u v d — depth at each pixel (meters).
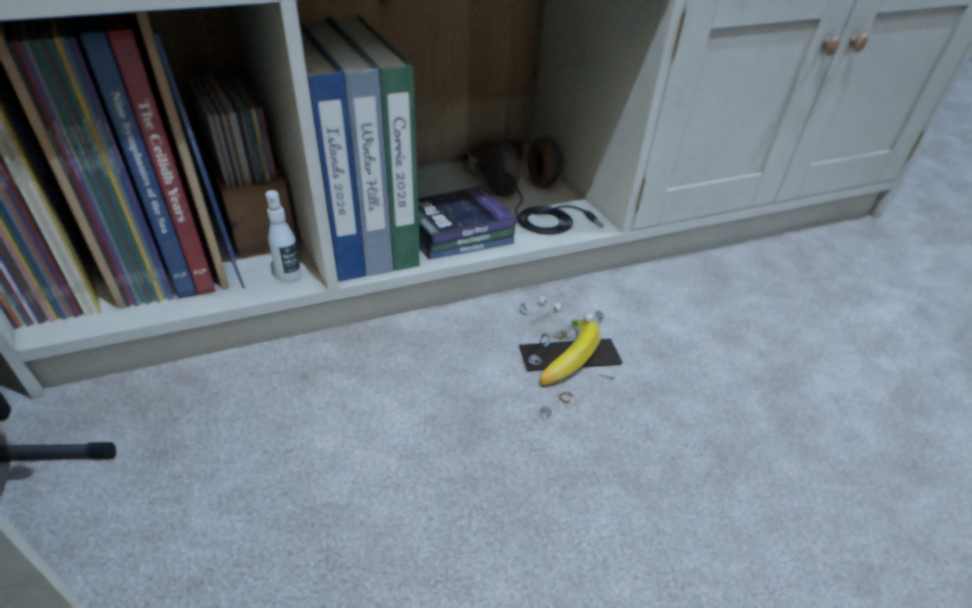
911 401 1.031
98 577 0.765
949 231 1.381
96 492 0.842
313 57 0.843
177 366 1.001
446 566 0.797
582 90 1.126
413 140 0.900
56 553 0.782
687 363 1.064
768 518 0.868
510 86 1.232
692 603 0.781
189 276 0.951
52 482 0.849
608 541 0.832
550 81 1.202
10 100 0.813
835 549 0.841
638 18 0.957
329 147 0.863
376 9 1.055
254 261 1.042
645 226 1.161
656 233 1.183
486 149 1.282
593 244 1.144
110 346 0.949
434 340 1.070
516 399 0.990
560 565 0.806
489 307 1.134
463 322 1.104
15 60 0.704
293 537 0.813
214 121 0.910
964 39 1.134
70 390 0.957
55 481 0.850
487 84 1.213
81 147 0.783
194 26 0.979
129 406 0.942
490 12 1.125
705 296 1.186
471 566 0.799
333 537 0.816
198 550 0.794
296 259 0.991
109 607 0.741
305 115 0.809
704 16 0.918
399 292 1.078
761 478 0.913
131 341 0.956
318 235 0.935
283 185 0.997
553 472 0.901
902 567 0.828
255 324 1.016
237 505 0.840
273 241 0.959
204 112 0.929
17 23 0.727
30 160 0.805
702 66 0.980
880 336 1.135
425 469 0.894
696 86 1.001
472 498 0.866
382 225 0.976
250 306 0.970
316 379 0.997
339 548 0.806
